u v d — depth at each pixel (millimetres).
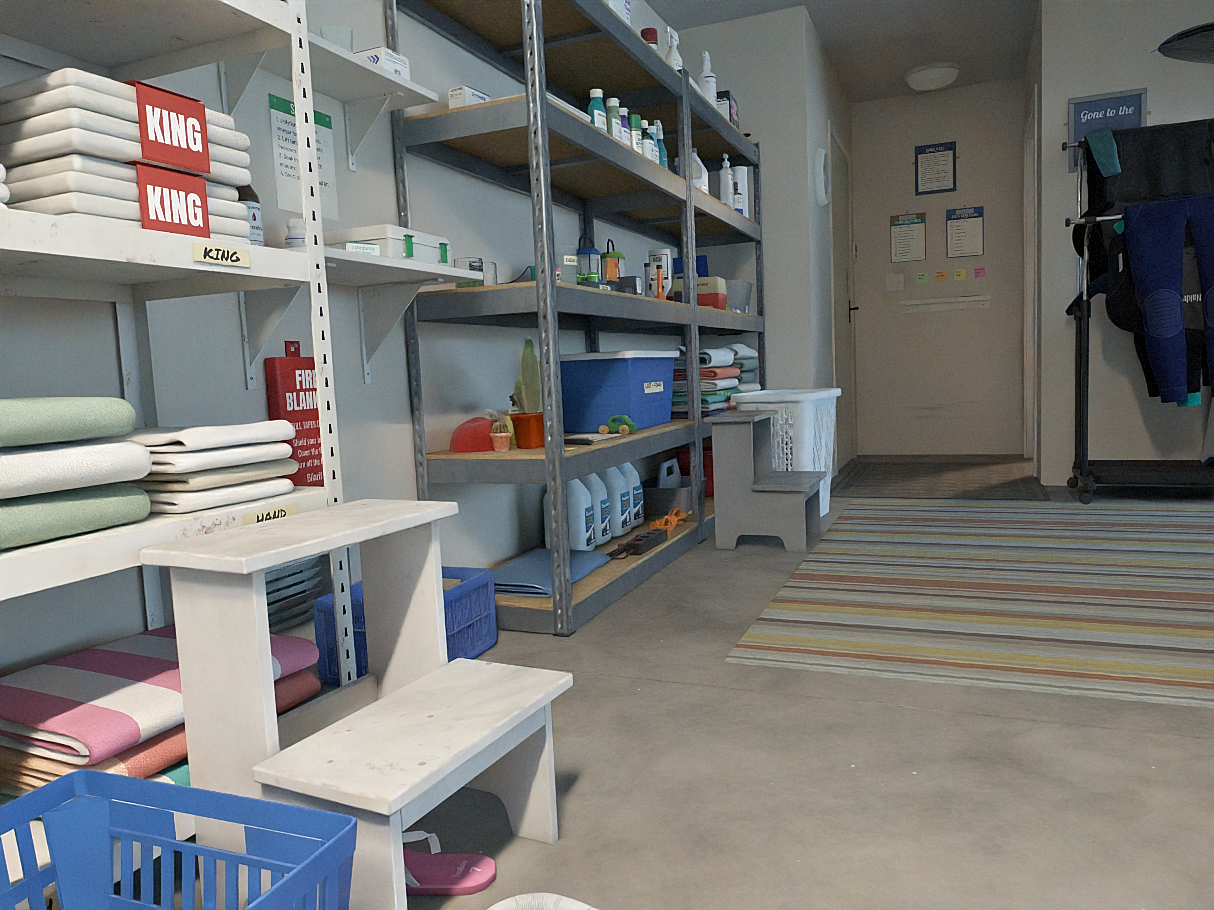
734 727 1628
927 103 5685
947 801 1323
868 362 6006
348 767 982
